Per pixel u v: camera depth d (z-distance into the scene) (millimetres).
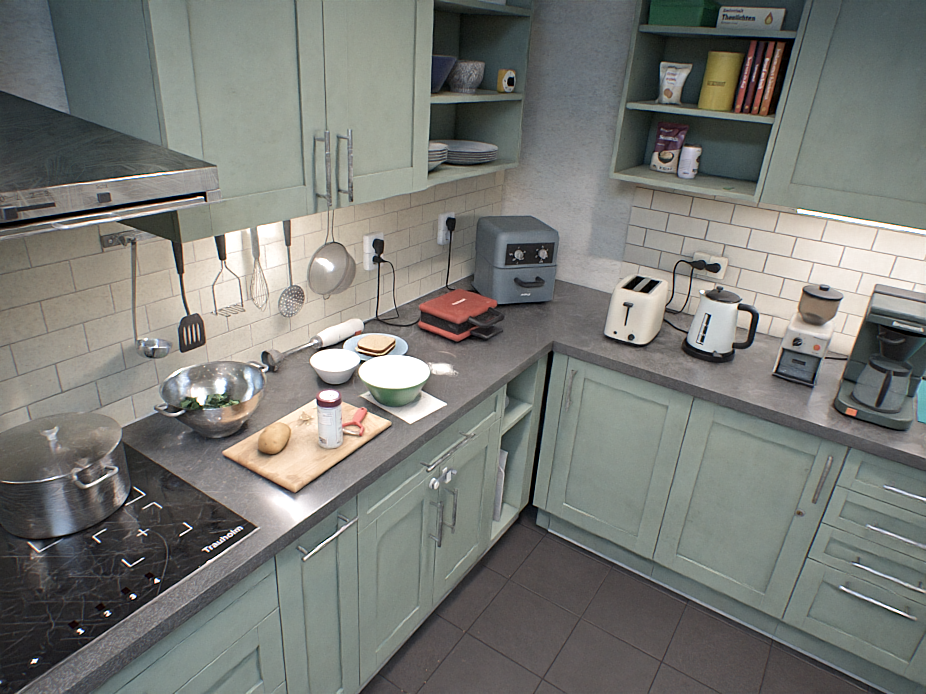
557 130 2604
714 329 2114
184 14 1090
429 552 1923
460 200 2572
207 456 1489
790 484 1946
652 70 2222
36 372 1365
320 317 2072
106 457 1236
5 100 908
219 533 1255
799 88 1812
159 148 1015
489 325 2115
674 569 2283
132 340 1533
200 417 1461
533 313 2442
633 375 2093
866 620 1955
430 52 1662
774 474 1964
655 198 2463
